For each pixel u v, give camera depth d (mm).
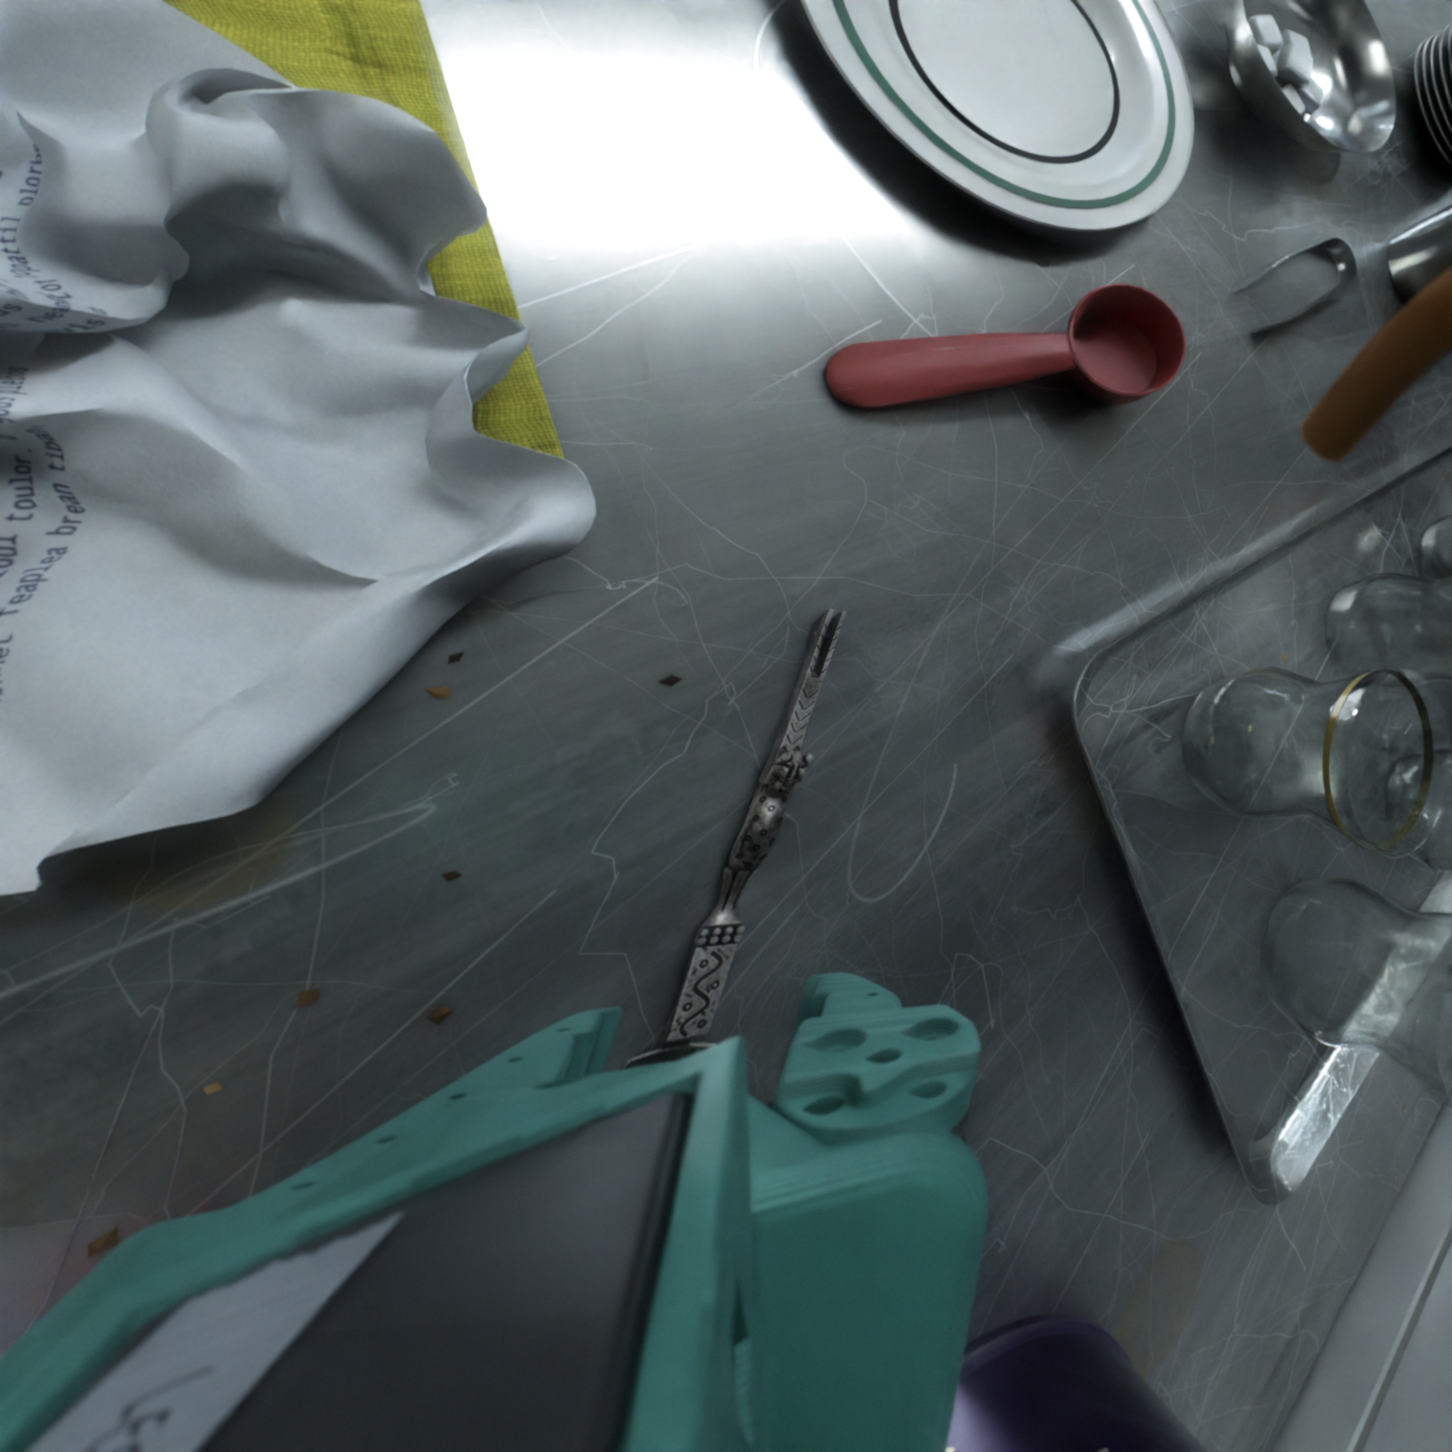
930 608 224
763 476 199
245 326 140
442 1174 50
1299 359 372
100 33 129
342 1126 135
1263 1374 261
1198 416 316
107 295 124
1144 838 261
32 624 117
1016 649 241
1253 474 334
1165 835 268
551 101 180
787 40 222
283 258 143
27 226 123
